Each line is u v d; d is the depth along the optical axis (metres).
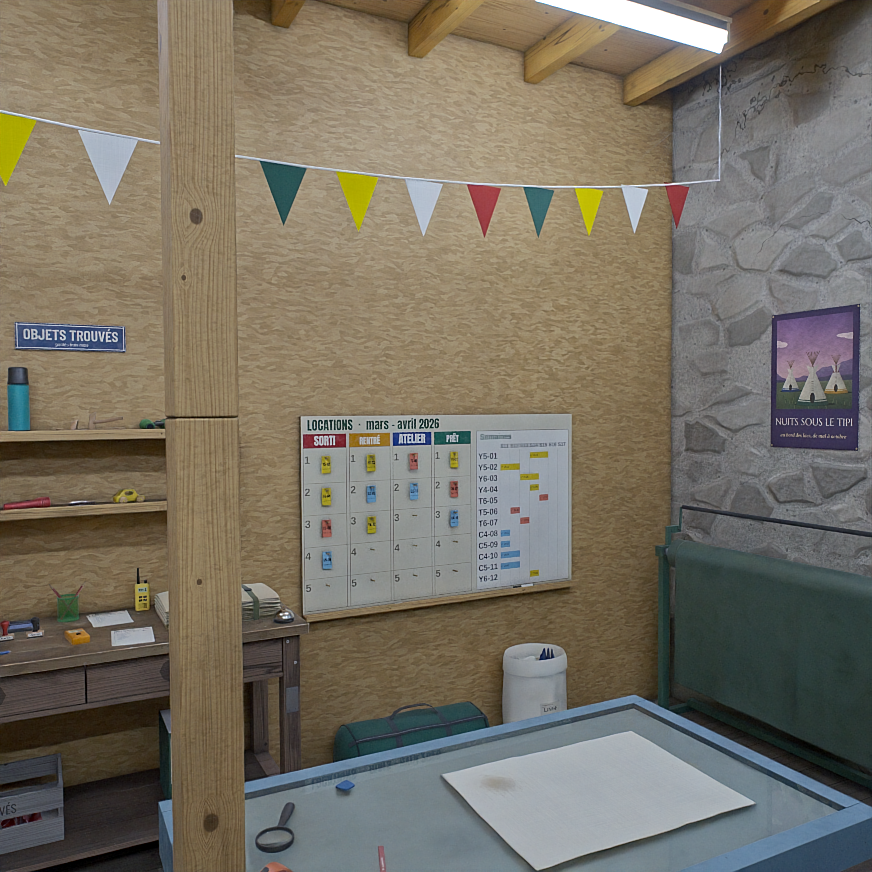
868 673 3.304
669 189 3.840
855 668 3.360
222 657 0.997
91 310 3.275
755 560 3.853
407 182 3.065
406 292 3.944
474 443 4.129
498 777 1.985
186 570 0.973
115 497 3.200
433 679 4.082
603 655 4.604
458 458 4.086
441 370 4.049
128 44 3.310
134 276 3.349
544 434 4.335
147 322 3.378
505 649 4.284
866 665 3.311
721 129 4.394
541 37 4.054
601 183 4.493
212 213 0.974
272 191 2.781
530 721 2.343
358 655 3.882
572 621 4.491
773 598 3.729
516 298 4.249
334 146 3.745
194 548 0.977
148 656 2.863
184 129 0.956
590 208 3.570
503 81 4.170
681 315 4.699
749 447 4.269
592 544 4.542
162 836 1.817
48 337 3.199
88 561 3.298
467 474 4.114
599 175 4.485
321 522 3.748
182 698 0.976
